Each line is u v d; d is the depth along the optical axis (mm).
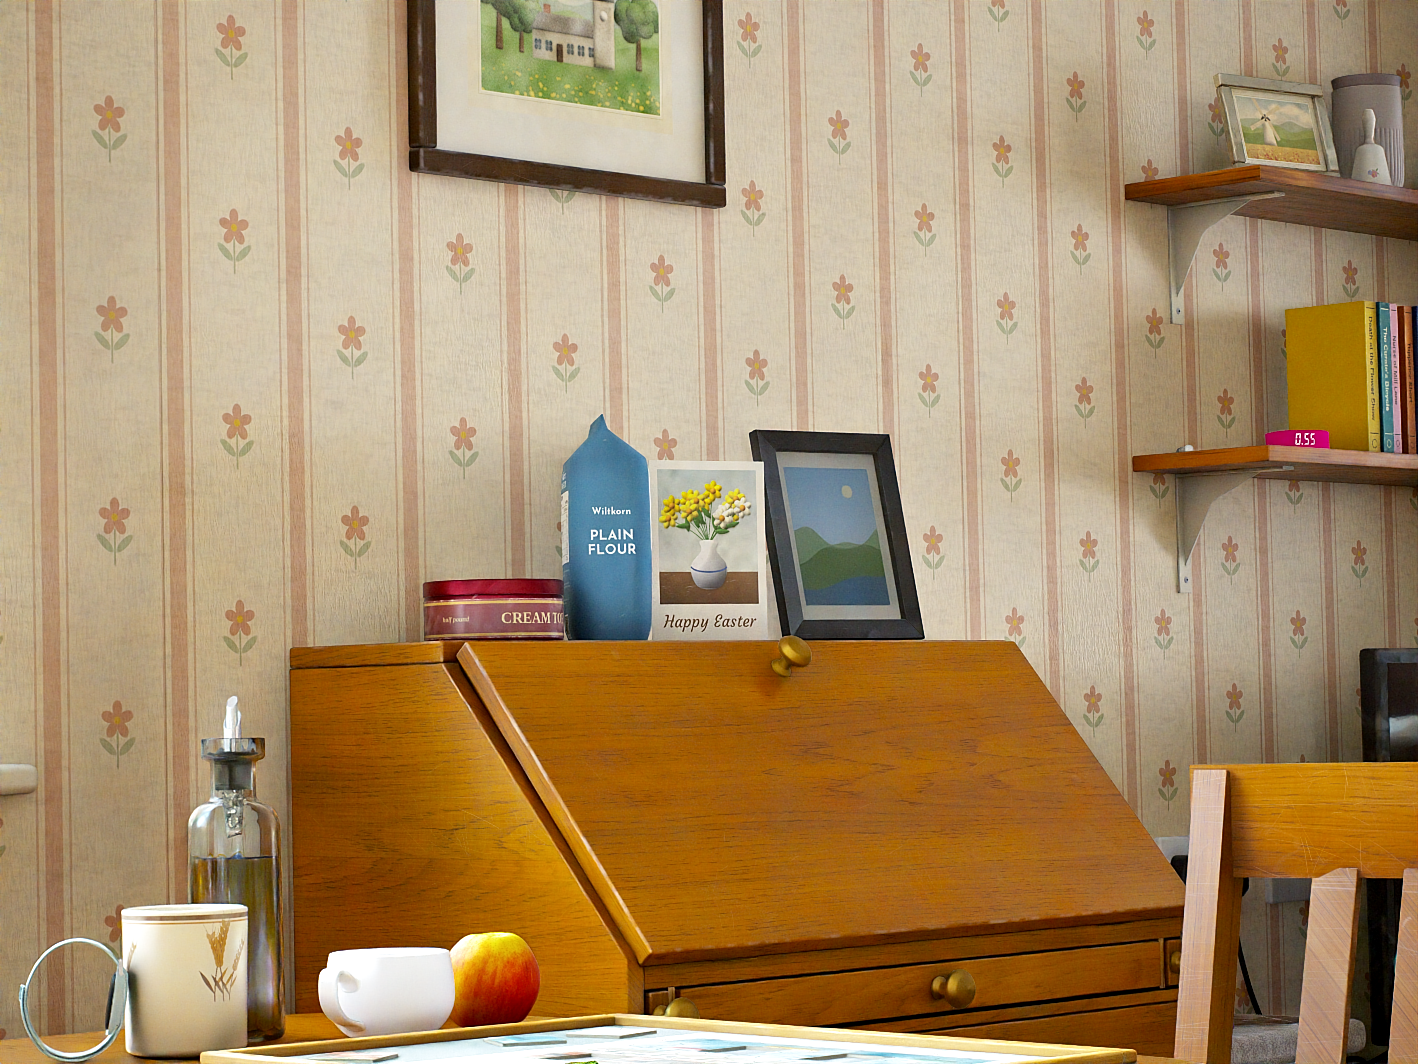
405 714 3003
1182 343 4108
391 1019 2331
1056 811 3294
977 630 3819
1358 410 4100
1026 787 3295
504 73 3353
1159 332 4077
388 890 3014
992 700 3374
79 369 3000
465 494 3304
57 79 2999
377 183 3247
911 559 3748
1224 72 4195
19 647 2942
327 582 3181
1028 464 3895
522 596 3098
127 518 3028
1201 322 4136
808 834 3043
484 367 3329
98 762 2993
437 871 2970
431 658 2981
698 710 3086
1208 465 3953
